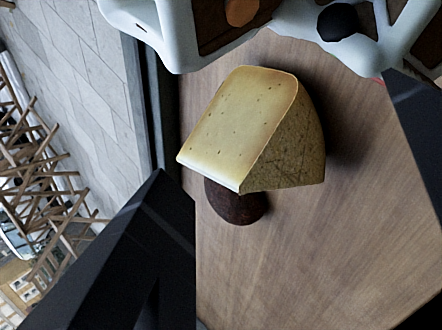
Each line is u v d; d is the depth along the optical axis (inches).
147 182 3.45
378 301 20.09
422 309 61.76
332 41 5.87
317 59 14.88
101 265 2.89
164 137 26.18
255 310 33.77
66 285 2.92
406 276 17.57
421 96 2.42
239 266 31.24
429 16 5.56
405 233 16.25
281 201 21.84
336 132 16.12
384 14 5.78
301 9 6.10
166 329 3.15
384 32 5.75
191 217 3.65
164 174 3.53
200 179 28.08
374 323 21.41
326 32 5.89
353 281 20.79
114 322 2.83
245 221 22.99
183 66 5.71
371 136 14.92
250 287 31.86
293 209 21.38
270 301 30.35
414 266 16.87
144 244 3.18
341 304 22.90
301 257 23.44
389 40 5.70
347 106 15.01
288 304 28.24
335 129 16.08
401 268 17.54
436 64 8.65
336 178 17.57
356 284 20.73
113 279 2.90
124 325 2.88
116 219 3.26
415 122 2.29
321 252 21.58
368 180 16.21
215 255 33.90
